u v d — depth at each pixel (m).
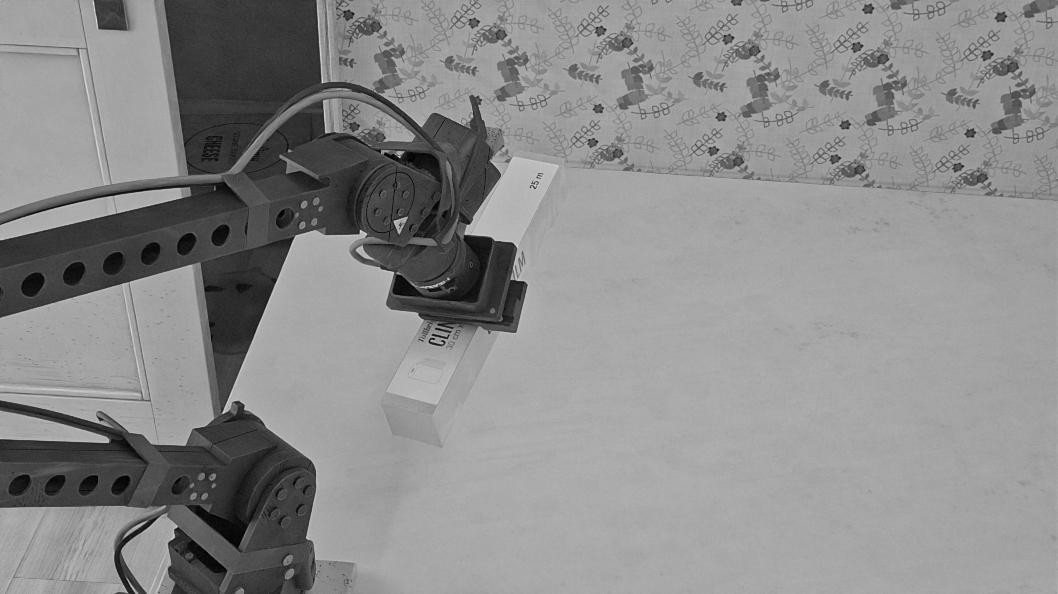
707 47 1.637
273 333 1.439
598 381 1.390
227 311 2.701
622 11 1.618
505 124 1.724
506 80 1.686
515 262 1.176
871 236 1.638
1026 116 1.657
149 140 1.814
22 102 1.802
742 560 1.189
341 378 1.380
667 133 1.713
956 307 1.520
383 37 1.665
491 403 1.355
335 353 1.414
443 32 1.654
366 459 1.281
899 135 1.687
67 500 0.859
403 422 1.096
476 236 1.099
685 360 1.423
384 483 1.255
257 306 2.718
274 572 1.025
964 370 1.425
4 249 0.765
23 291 0.785
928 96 1.652
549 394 1.370
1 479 0.809
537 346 1.435
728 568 1.180
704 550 1.197
